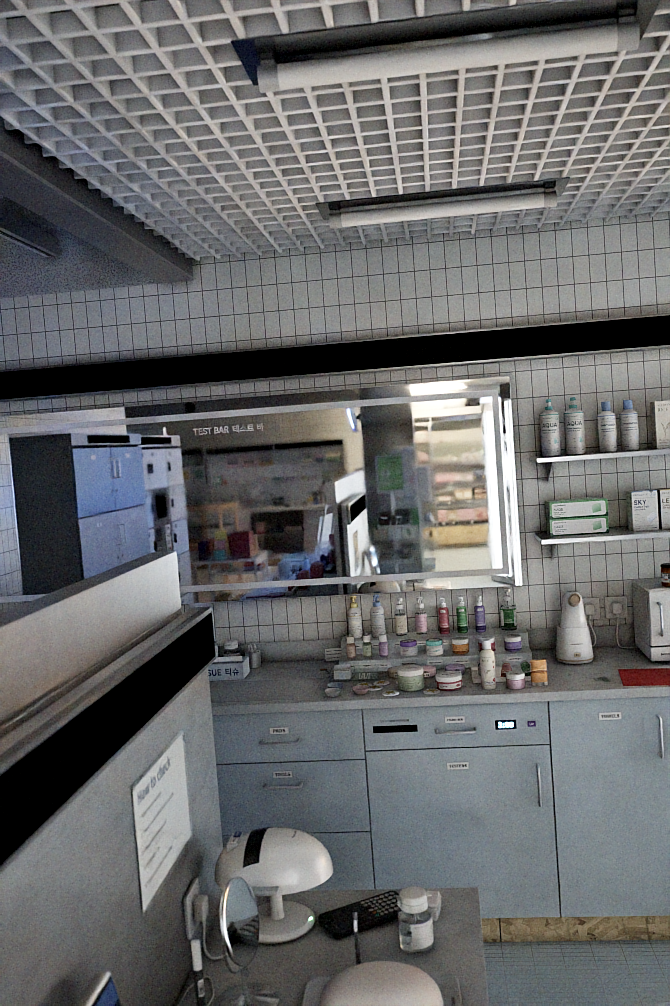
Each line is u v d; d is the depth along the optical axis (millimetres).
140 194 2680
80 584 1607
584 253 3517
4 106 1977
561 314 3541
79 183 2521
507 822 3089
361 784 3133
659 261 3490
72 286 3735
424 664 3436
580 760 3050
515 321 3561
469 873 3115
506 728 3067
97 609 1576
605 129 2423
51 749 1197
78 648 1485
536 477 3593
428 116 2274
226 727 3170
